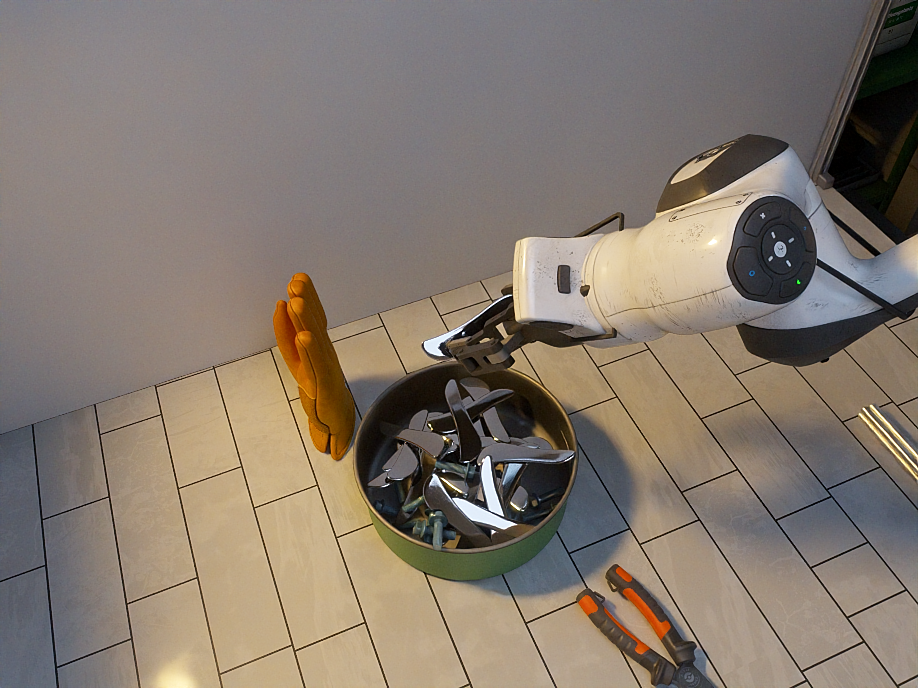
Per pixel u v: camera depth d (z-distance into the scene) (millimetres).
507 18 923
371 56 892
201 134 879
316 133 934
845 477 995
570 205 1182
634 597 886
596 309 615
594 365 1116
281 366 1131
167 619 908
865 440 1027
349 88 909
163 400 1100
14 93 775
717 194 571
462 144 1027
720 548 942
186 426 1072
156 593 928
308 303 908
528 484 1001
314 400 956
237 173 931
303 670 868
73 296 963
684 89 1107
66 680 869
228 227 979
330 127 935
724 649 869
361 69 898
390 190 1034
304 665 872
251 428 1067
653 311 573
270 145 922
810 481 993
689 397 1077
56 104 798
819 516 963
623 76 1049
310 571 939
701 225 534
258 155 925
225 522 982
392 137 978
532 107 1028
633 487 995
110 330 1020
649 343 1137
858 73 1190
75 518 991
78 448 1055
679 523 963
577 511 977
